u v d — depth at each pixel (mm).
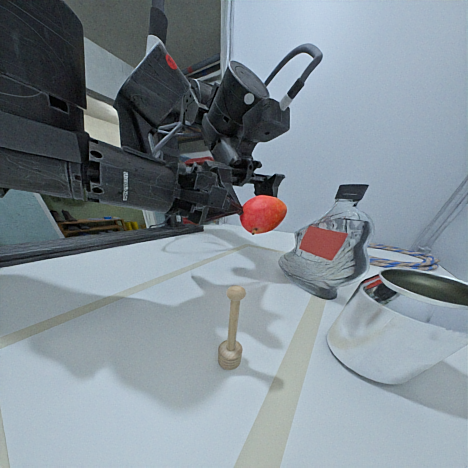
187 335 171
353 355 132
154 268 322
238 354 130
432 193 465
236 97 200
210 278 293
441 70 376
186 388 124
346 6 404
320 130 531
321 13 429
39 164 93
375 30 398
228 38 532
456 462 94
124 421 104
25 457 89
